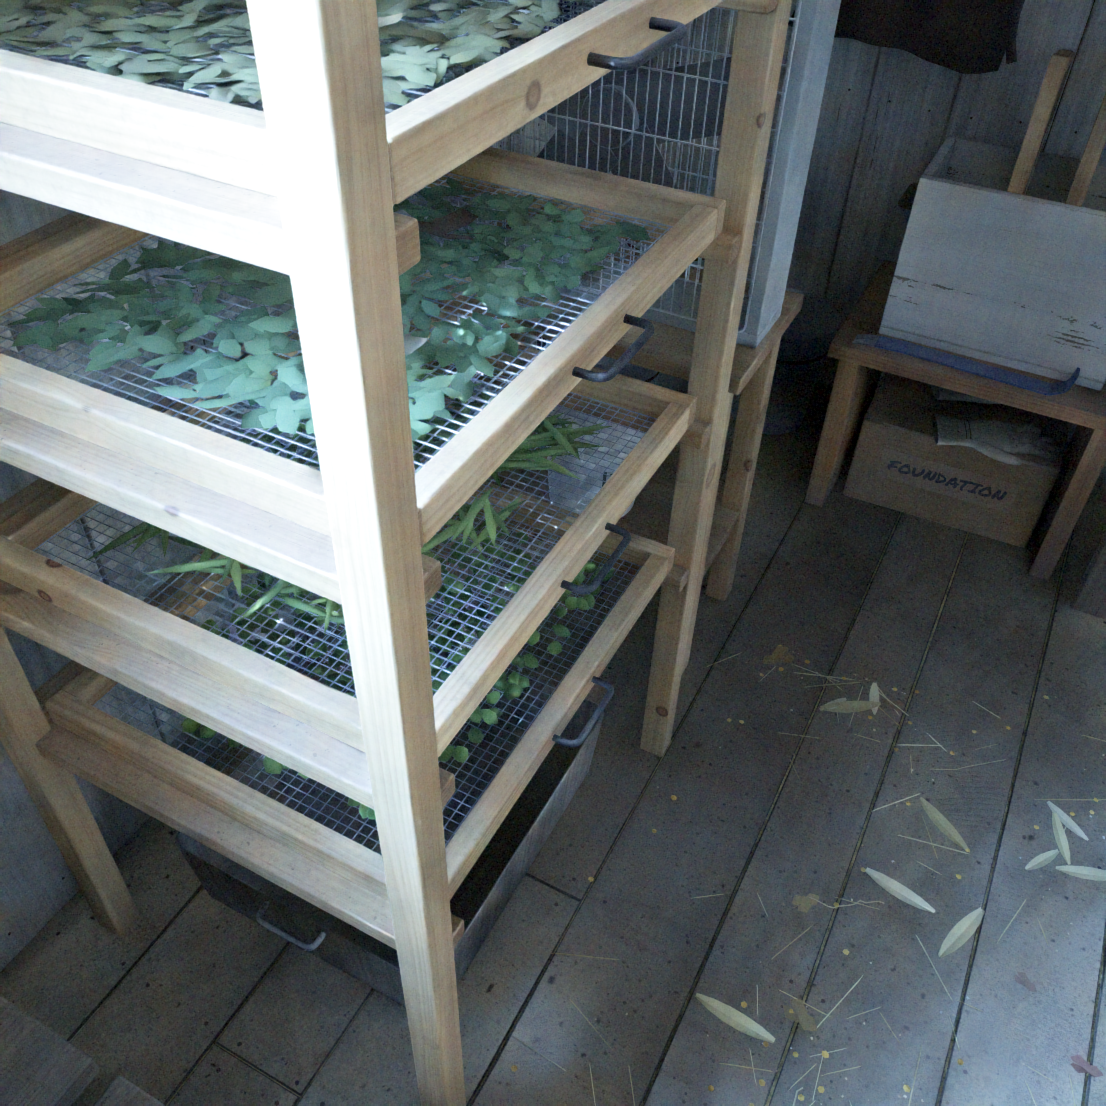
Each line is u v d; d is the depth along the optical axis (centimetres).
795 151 127.6
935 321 188.9
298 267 50.6
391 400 56.4
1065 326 178.6
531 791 162.8
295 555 69.5
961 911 149.8
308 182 47.1
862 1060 133.7
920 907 149.7
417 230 53.6
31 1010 135.9
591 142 141.4
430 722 76.4
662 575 137.0
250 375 83.5
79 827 127.9
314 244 49.2
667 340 145.6
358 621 66.9
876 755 170.3
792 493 221.8
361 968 134.6
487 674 90.3
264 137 52.5
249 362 83.9
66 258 95.7
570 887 151.1
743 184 105.0
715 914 148.4
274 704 89.4
